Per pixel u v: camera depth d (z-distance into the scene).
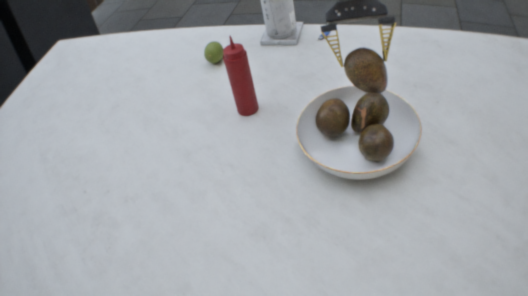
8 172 1.049
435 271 0.675
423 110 0.945
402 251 0.715
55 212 0.913
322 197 0.826
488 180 0.780
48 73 1.395
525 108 0.895
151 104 1.129
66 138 1.099
